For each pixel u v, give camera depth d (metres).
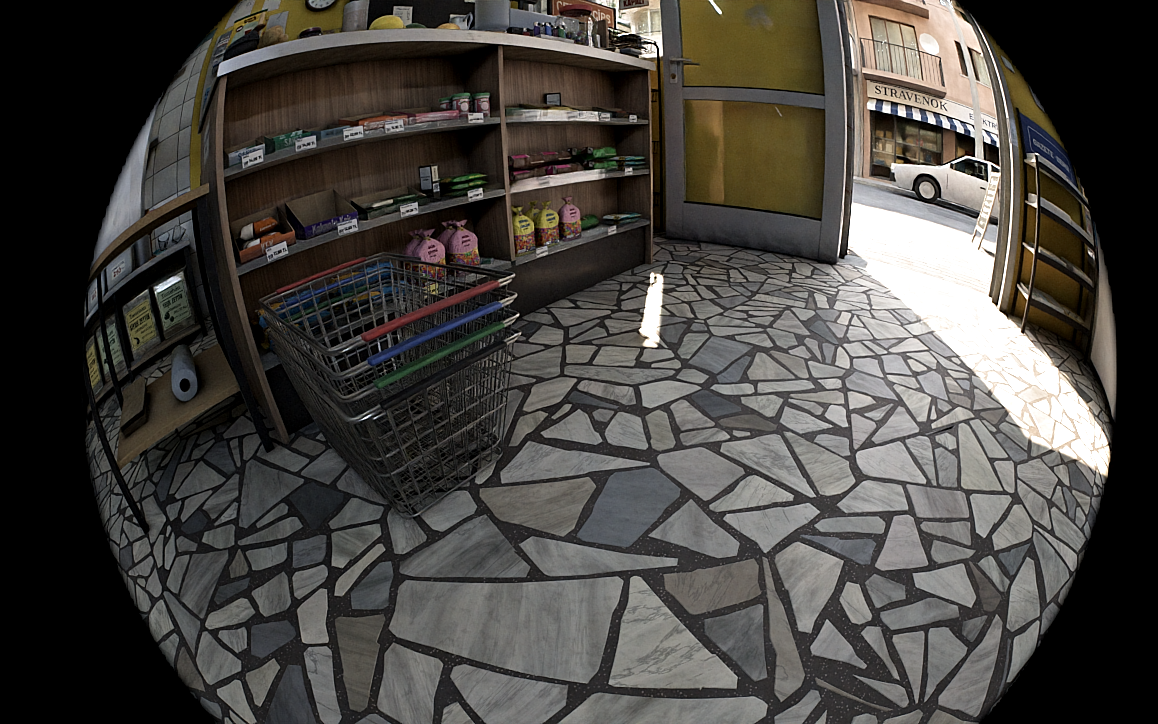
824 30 1.456
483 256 1.388
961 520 0.590
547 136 1.484
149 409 0.661
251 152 0.615
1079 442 0.649
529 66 1.301
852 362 1.127
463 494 0.753
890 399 0.956
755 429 0.892
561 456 0.843
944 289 1.763
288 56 0.578
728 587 0.568
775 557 0.606
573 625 0.529
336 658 0.444
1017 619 0.351
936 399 0.939
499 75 1.050
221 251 0.699
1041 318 1.380
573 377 1.106
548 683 0.451
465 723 0.392
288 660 0.417
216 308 0.664
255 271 0.839
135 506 0.499
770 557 0.607
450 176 1.115
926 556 0.546
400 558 0.621
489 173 1.225
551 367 1.152
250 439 0.878
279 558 0.583
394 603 0.544
